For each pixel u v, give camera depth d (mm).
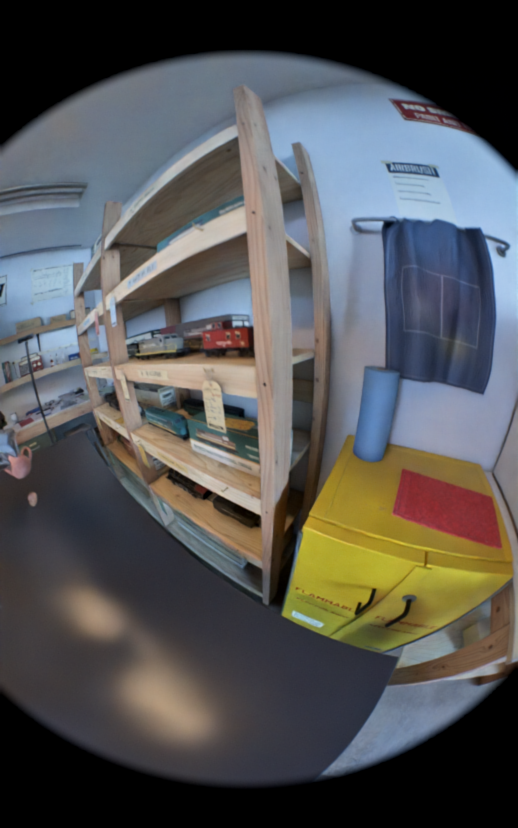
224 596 346
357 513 405
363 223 418
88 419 2154
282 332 366
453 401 465
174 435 890
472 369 357
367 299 540
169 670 174
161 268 436
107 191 725
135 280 520
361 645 465
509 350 261
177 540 1287
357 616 407
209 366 459
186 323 822
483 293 237
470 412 429
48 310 1412
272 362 357
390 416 507
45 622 165
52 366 1466
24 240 671
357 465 567
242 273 688
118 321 787
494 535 192
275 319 338
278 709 103
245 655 219
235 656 217
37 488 620
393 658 139
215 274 671
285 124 253
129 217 435
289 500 956
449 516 307
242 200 318
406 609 249
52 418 1278
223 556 1037
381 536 333
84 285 991
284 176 347
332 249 527
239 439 599
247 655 219
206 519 876
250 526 790
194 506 953
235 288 813
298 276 643
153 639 233
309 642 231
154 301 980
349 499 449
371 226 408
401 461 547
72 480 706
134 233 600
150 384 1309
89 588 307
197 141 457
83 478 726
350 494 464
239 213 269
